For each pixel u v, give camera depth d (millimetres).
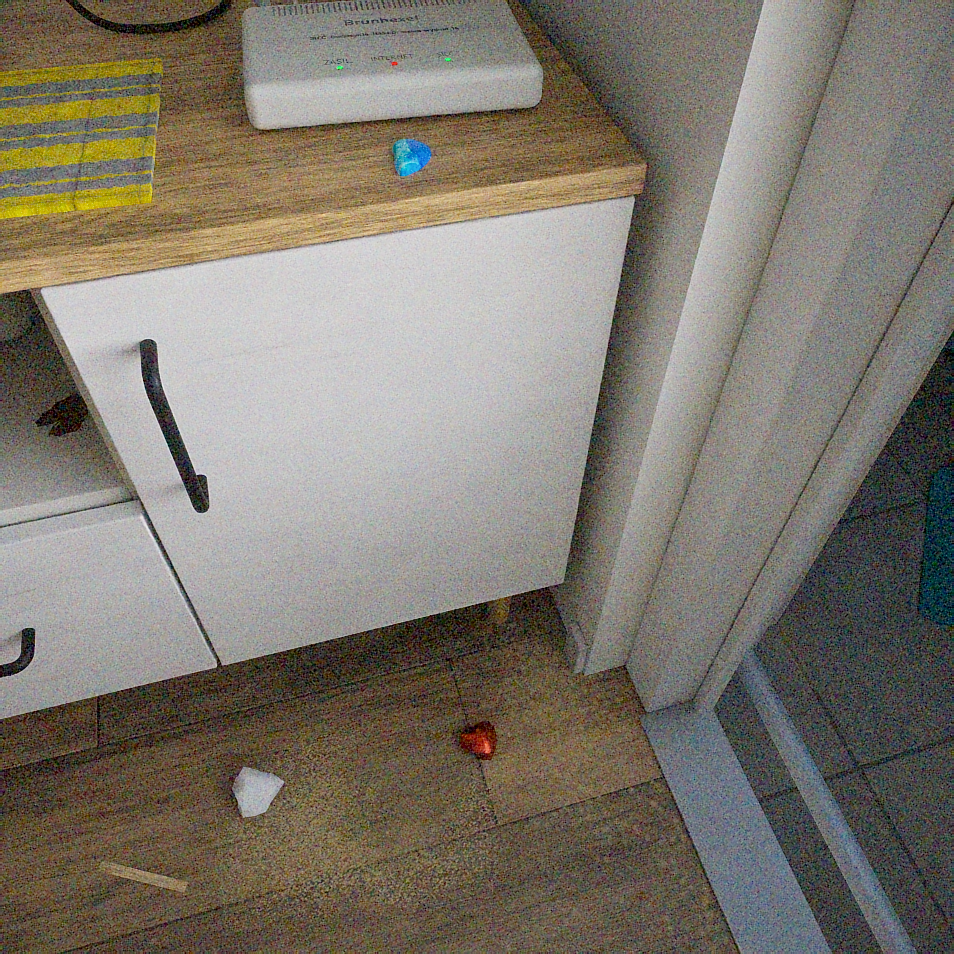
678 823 853
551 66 575
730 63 428
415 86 500
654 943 783
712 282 526
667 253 541
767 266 521
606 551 788
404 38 527
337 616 791
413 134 513
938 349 654
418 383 584
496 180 482
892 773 889
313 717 920
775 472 603
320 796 865
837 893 812
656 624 839
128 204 460
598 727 917
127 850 828
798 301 497
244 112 528
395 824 849
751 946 778
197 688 939
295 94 490
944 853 837
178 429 510
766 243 513
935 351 655
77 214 455
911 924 795
